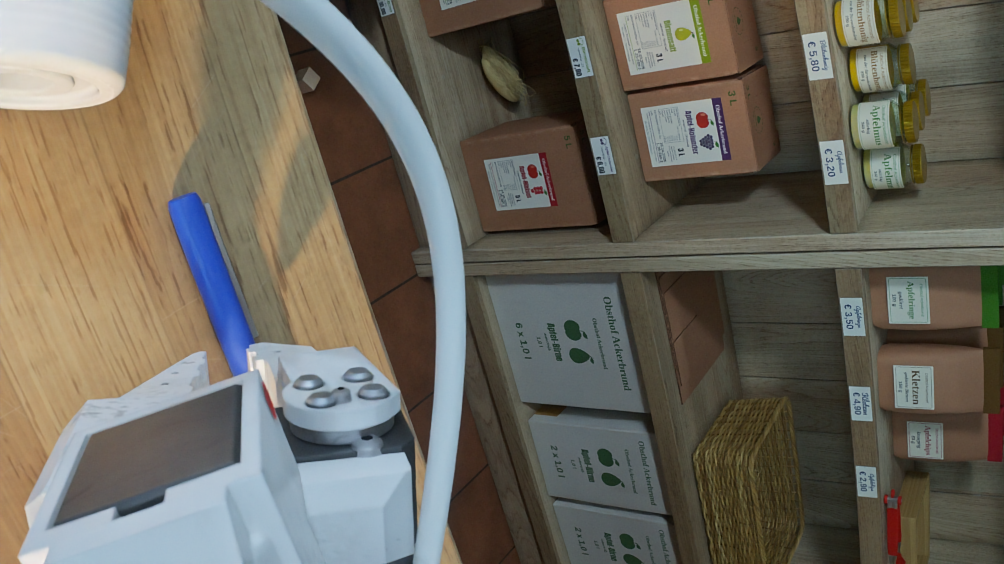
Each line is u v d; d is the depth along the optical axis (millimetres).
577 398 1566
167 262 215
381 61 91
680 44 1193
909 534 1346
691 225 1303
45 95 169
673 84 1281
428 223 110
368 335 276
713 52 1171
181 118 218
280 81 246
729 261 1215
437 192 106
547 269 1422
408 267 1595
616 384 1496
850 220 1081
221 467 90
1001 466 1431
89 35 148
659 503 1566
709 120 1229
